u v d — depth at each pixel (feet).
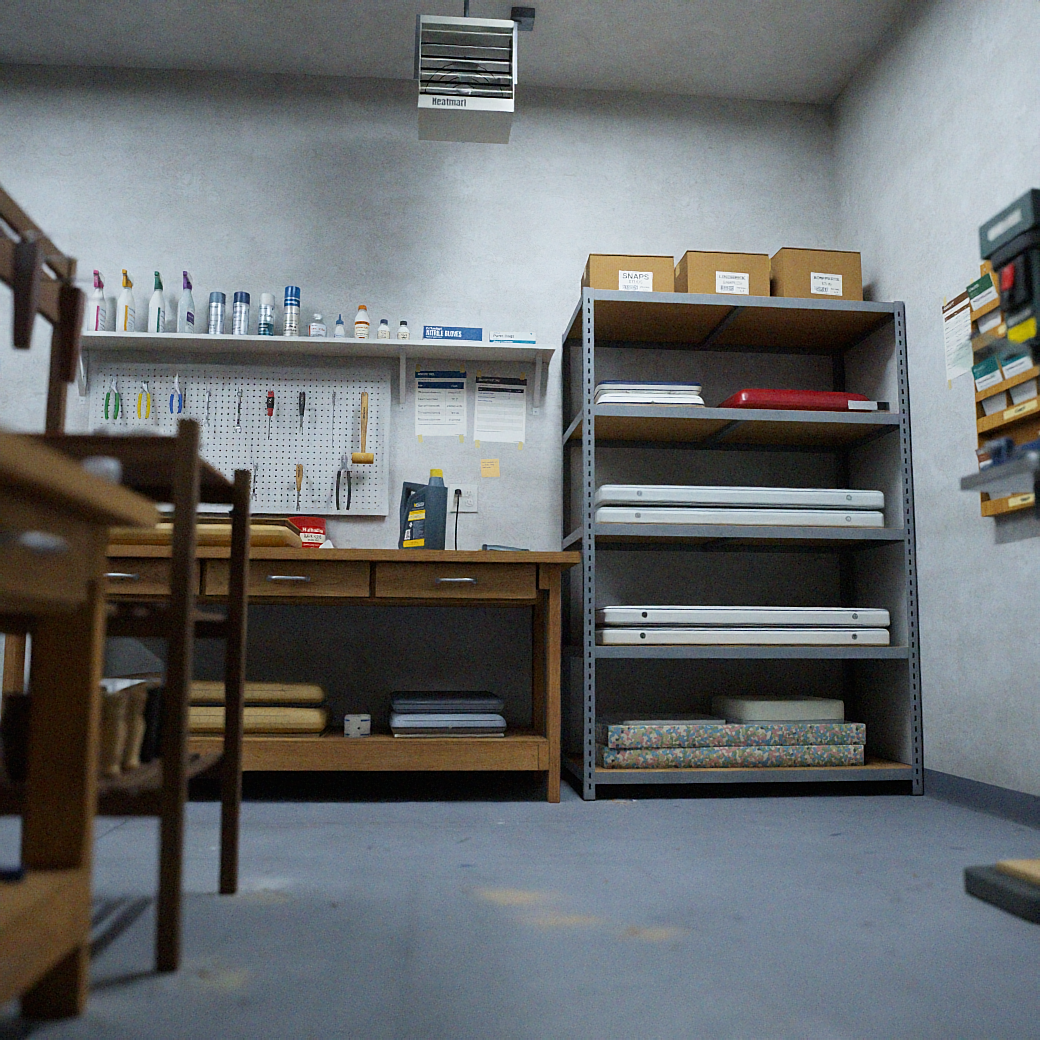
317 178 14.034
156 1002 4.878
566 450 13.867
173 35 13.242
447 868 7.938
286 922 6.345
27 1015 4.617
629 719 12.107
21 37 13.228
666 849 8.717
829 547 14.035
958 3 11.200
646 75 14.197
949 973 5.369
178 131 13.935
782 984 5.224
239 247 13.812
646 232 14.380
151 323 13.077
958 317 11.203
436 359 13.873
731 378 14.229
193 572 5.644
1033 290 7.101
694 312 12.889
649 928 6.280
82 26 13.009
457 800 11.378
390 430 13.695
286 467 13.421
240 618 7.241
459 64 12.299
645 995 5.067
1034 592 9.700
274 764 10.996
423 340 13.213
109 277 13.598
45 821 4.732
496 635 13.489
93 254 13.616
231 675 7.187
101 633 4.944
